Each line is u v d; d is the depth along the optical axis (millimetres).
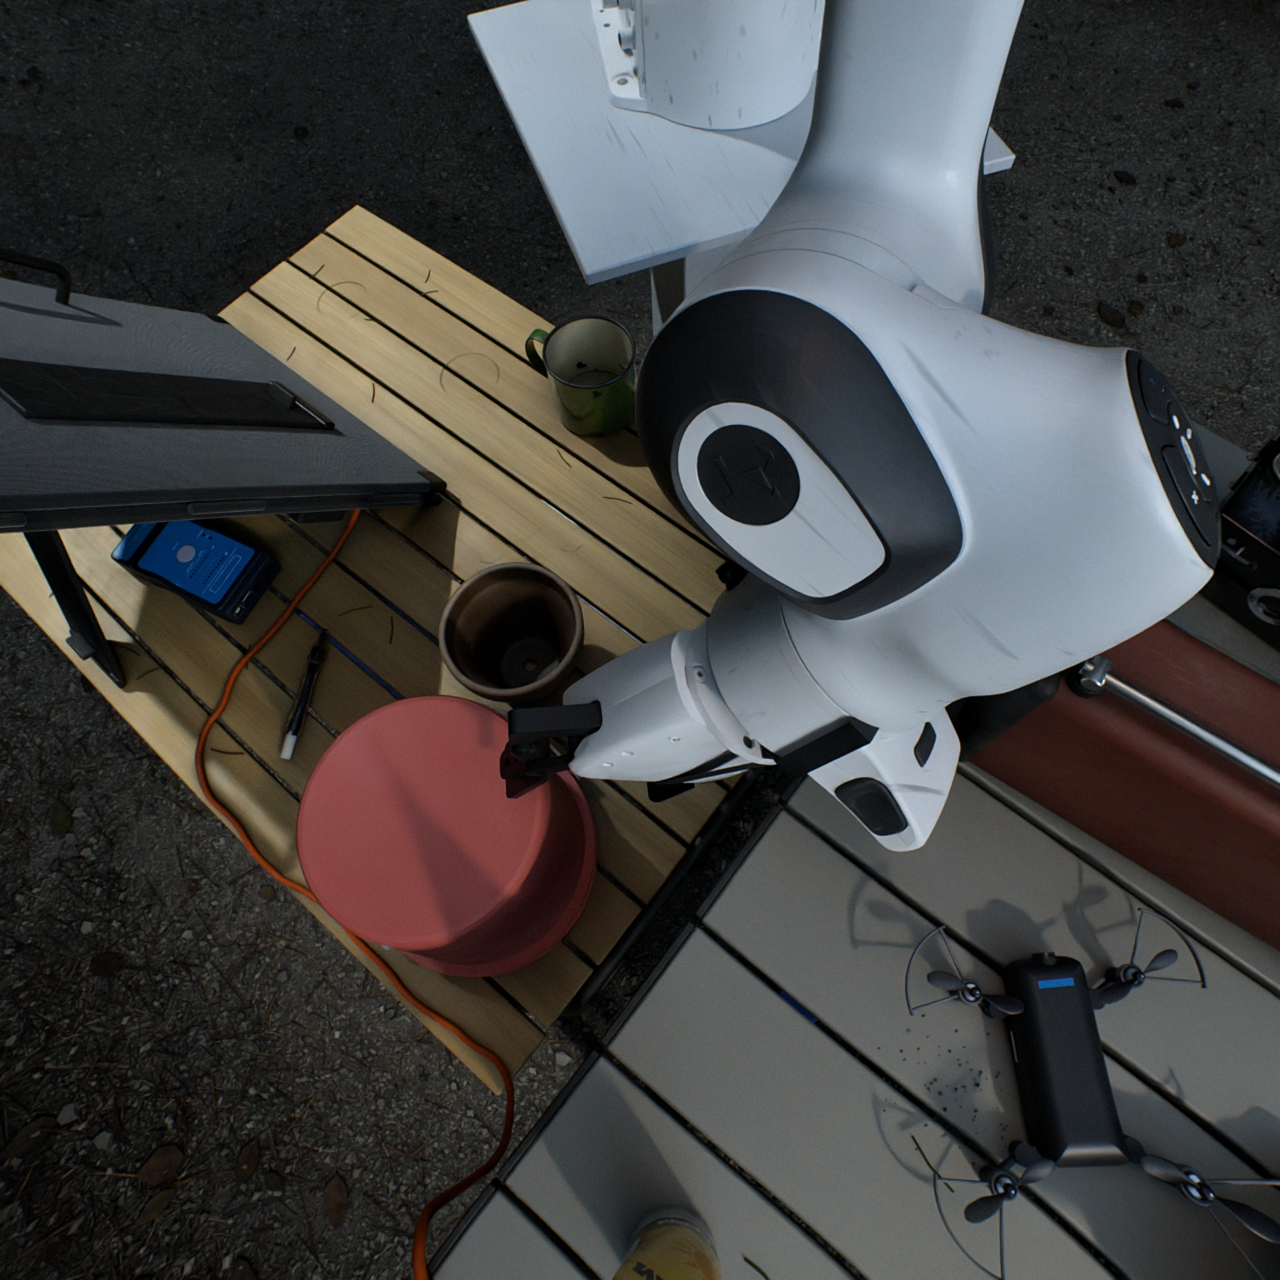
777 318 220
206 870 1115
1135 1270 341
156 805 1153
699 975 390
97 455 529
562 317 1498
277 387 739
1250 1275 343
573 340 814
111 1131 990
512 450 828
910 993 385
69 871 1113
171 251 1603
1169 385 243
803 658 297
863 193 277
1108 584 229
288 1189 960
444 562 778
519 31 679
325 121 1751
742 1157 359
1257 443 1353
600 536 786
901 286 238
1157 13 1817
